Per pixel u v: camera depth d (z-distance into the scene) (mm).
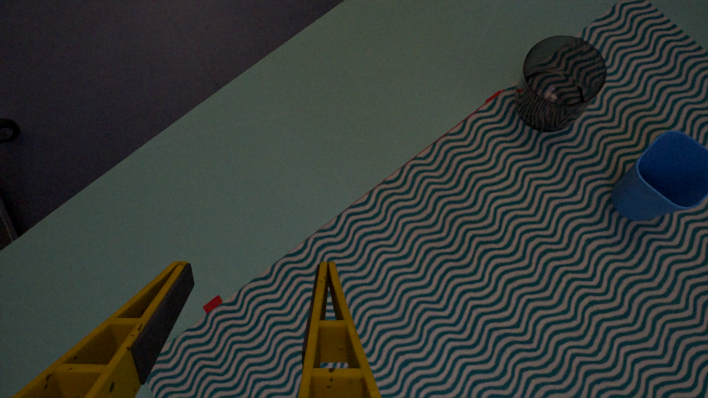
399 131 565
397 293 510
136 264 565
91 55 1607
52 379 93
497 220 517
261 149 585
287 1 1550
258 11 1555
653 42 551
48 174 1492
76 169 1481
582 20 573
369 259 525
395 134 565
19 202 1478
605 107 536
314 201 555
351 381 93
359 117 578
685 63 538
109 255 574
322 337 108
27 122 1565
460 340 487
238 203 569
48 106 1571
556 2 585
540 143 535
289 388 498
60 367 94
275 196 564
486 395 469
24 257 590
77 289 567
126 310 113
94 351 104
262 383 503
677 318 463
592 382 458
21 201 1478
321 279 125
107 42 1613
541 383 465
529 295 490
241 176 579
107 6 1661
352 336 104
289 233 549
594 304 478
